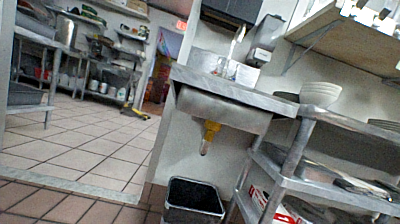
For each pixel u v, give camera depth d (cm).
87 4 284.2
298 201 77.7
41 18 271.8
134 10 266.7
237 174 88.0
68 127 150.4
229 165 86.6
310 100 52.9
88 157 112.4
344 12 48.4
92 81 271.8
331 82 81.3
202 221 58.0
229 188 89.4
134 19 293.9
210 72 73.4
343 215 77.9
